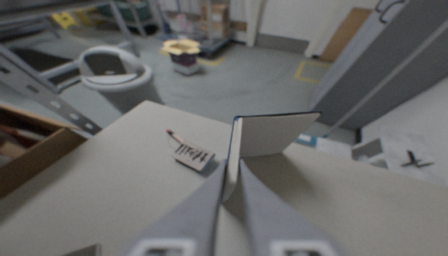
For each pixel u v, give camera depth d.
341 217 0.286
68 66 1.481
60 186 0.298
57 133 0.412
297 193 0.311
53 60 1.923
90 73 0.838
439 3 0.625
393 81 0.926
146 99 1.034
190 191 0.303
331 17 1.842
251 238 0.063
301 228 0.062
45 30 2.516
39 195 0.286
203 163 0.315
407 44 0.763
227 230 0.264
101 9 2.371
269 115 0.212
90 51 0.791
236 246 0.251
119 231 0.256
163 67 1.936
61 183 0.302
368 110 1.150
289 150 0.377
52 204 0.278
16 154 0.525
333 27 1.924
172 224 0.064
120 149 0.357
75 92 1.546
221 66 2.020
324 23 1.912
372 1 1.629
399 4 0.711
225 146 0.376
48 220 0.262
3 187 0.353
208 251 0.053
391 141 0.706
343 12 1.777
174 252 0.051
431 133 0.759
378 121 1.166
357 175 0.342
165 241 0.055
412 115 0.912
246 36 2.378
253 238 0.059
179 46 1.734
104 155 0.345
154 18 2.525
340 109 1.228
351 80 1.005
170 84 1.709
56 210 0.272
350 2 1.690
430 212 0.299
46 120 0.432
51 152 0.410
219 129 0.410
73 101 1.460
